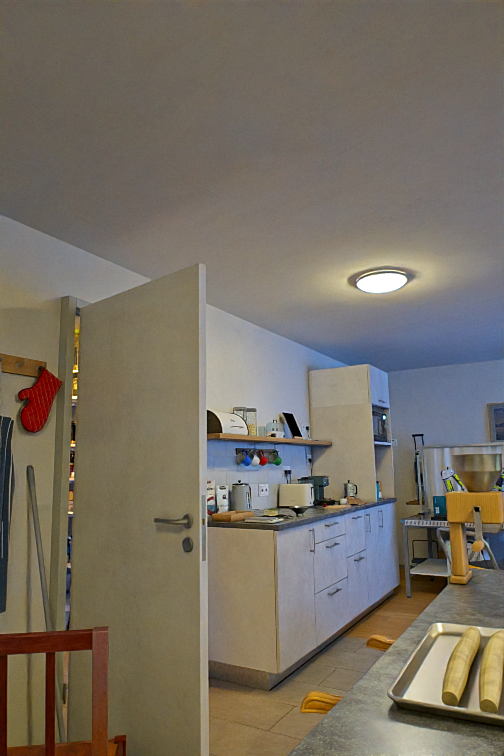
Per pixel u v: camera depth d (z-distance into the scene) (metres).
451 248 2.861
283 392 4.660
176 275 2.170
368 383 4.829
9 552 2.242
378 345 5.185
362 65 1.526
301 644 3.139
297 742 2.348
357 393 4.869
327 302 3.782
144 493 2.138
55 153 1.927
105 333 2.462
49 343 2.541
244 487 3.631
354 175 2.119
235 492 3.621
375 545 4.490
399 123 1.794
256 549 3.068
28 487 2.358
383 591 4.552
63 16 1.334
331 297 3.670
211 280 3.291
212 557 3.214
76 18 1.341
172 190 2.209
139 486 2.165
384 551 4.686
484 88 1.625
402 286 3.467
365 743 0.628
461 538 1.479
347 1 1.308
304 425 4.944
